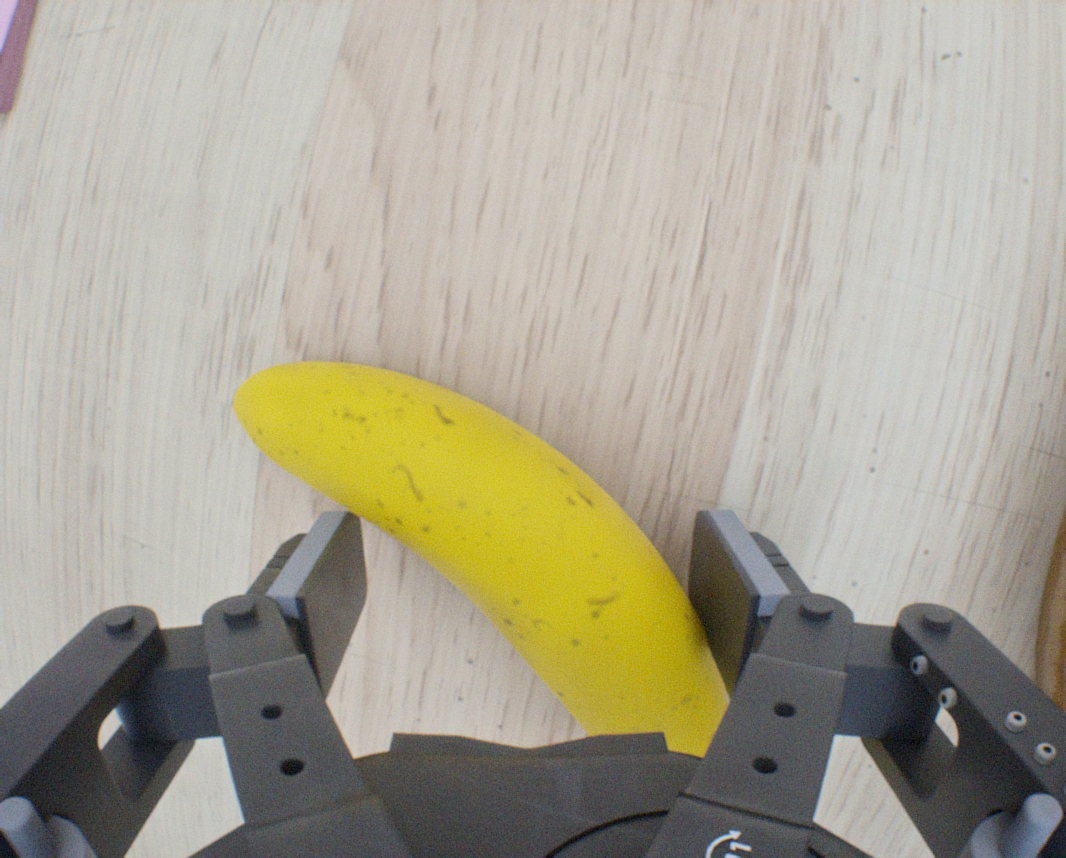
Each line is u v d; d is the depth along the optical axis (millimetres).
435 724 158
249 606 87
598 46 129
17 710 60
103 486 164
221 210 147
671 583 116
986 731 60
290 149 142
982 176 119
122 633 79
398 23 134
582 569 106
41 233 157
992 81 114
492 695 154
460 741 67
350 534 123
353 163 141
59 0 147
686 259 133
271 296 148
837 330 130
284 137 142
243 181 145
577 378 140
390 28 135
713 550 117
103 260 155
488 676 153
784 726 59
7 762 51
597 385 139
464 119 135
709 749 57
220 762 173
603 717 111
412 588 153
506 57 132
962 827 60
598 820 55
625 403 139
